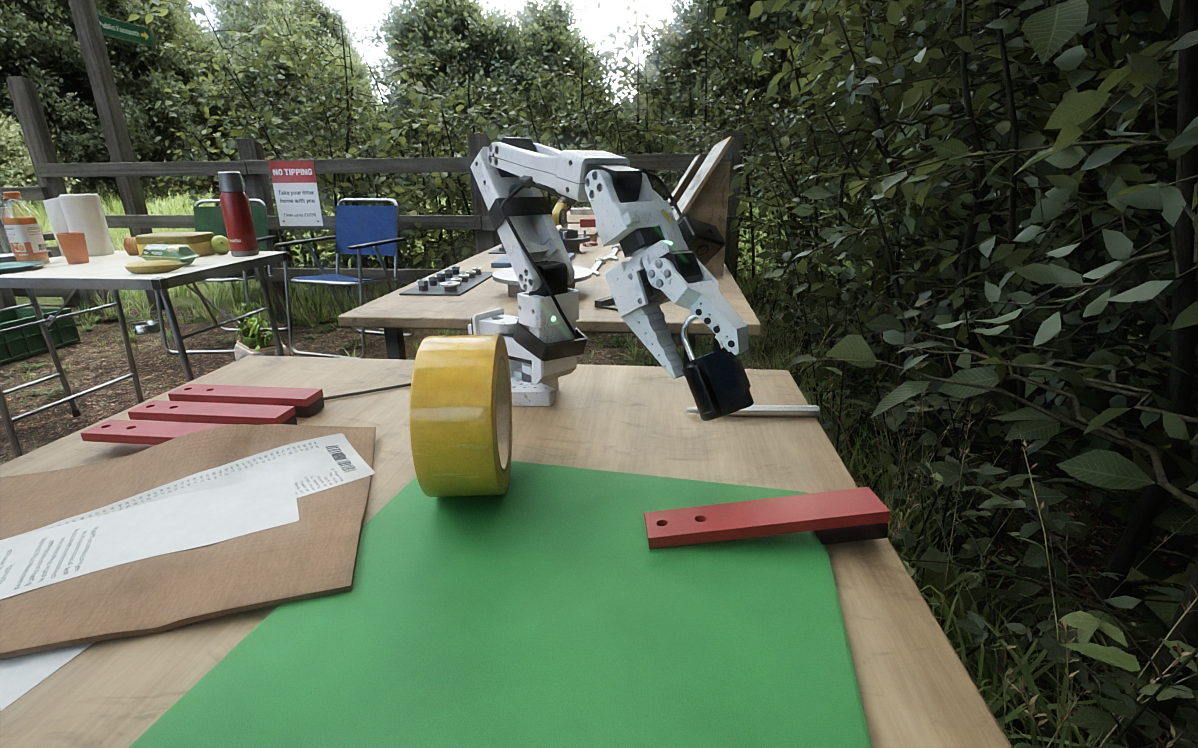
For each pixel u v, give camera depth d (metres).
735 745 0.231
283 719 0.245
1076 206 1.145
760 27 14.190
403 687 0.259
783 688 0.256
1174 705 0.787
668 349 0.456
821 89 13.939
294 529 0.372
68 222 2.122
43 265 1.960
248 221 2.099
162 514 0.387
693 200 1.190
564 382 0.643
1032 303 0.943
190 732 0.239
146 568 0.336
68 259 1.977
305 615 0.302
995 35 2.494
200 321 4.090
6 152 13.643
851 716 0.243
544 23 17.712
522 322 0.553
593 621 0.296
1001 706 0.964
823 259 1.990
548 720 0.243
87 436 0.483
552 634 0.288
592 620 0.296
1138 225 1.033
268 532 0.369
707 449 0.485
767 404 0.576
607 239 0.446
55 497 0.416
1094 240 1.076
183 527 0.373
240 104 19.125
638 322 0.460
